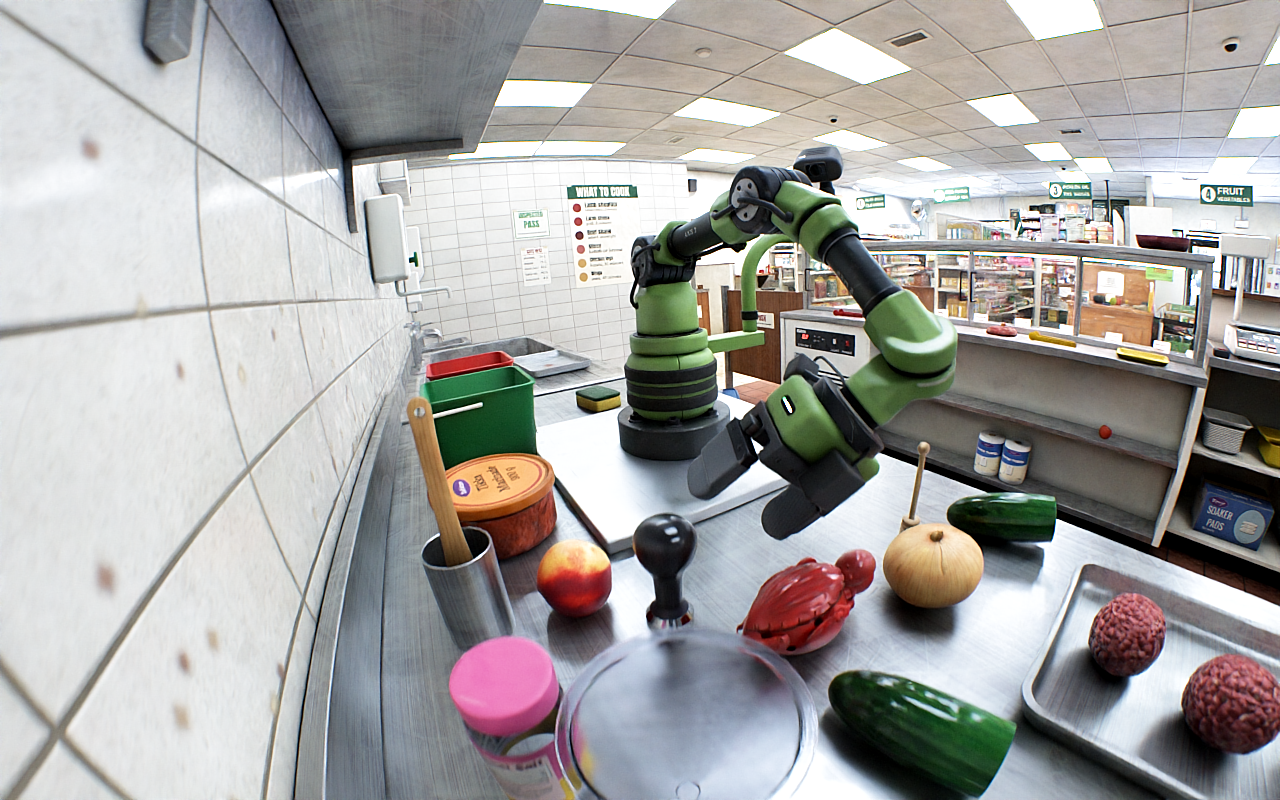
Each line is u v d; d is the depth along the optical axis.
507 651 0.193
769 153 6.521
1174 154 2.802
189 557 0.124
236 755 0.097
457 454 0.619
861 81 3.417
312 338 0.400
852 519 0.451
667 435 0.606
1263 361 0.661
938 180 7.848
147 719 0.063
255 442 0.224
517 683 0.173
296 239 0.366
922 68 2.919
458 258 2.873
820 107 4.284
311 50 0.318
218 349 0.189
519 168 2.916
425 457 0.293
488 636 0.315
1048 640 0.205
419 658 0.305
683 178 3.518
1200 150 2.351
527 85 3.382
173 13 0.086
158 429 0.121
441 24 0.354
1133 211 2.824
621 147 5.819
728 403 0.845
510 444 0.654
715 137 5.571
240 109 0.206
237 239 0.222
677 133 5.331
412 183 2.608
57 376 0.064
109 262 0.091
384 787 0.184
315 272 0.437
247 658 0.140
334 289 0.534
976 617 0.276
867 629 0.298
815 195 0.317
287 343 0.318
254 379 0.238
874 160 6.673
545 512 0.469
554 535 0.487
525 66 3.012
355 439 0.527
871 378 0.277
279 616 0.191
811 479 0.281
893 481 0.515
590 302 3.390
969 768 0.138
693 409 0.622
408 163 4.980
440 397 0.737
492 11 0.352
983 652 0.241
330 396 0.440
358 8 0.280
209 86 0.154
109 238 0.090
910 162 6.546
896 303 0.267
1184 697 0.108
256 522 0.200
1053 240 1.498
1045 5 1.446
